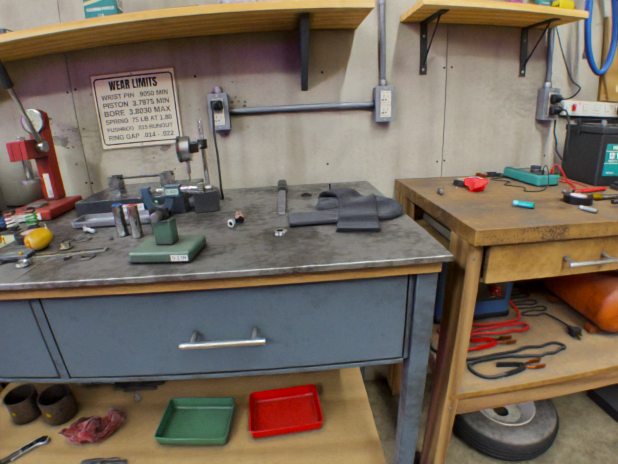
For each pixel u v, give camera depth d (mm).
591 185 999
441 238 1001
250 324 619
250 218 804
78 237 734
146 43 979
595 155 968
